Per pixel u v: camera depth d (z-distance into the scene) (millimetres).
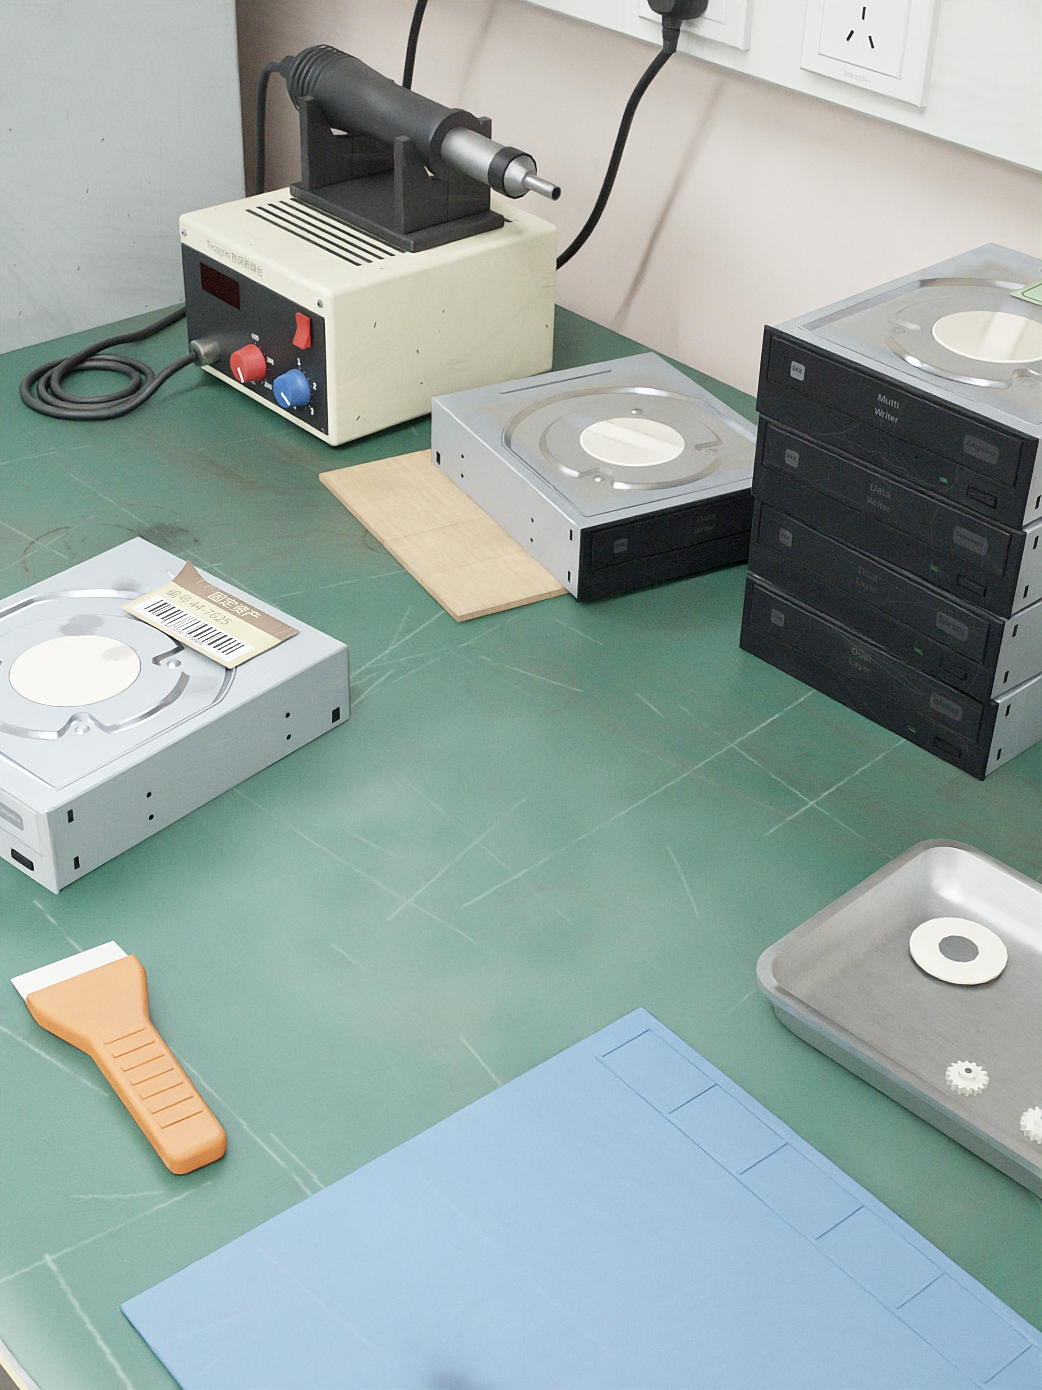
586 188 1341
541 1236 649
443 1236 648
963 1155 688
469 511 1057
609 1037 728
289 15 1528
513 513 1024
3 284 1338
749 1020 742
